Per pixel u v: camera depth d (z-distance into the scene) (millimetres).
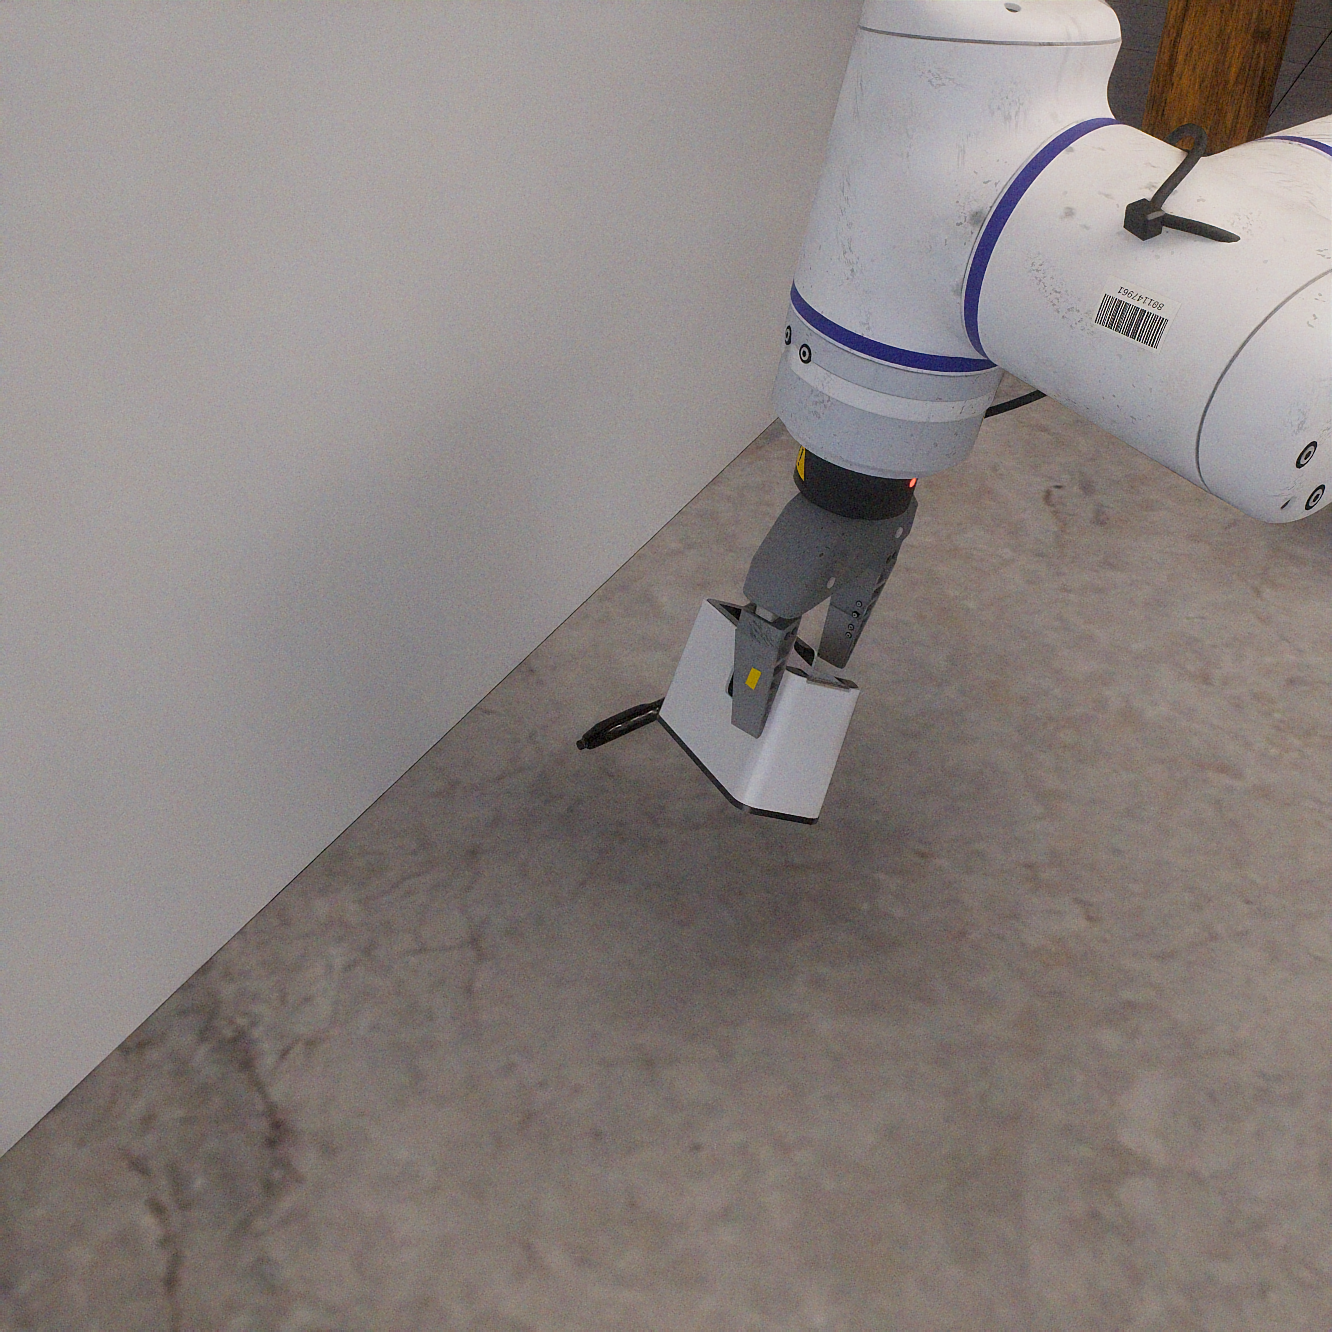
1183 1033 807
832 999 822
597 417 1054
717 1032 802
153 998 803
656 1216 715
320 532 815
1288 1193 731
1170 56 3411
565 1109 762
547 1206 718
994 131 592
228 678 782
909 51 592
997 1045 799
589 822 930
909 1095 772
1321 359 514
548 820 930
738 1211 718
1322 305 517
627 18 940
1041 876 899
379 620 888
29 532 640
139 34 617
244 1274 689
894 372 656
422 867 896
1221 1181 736
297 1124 753
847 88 628
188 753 771
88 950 747
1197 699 1037
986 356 629
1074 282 566
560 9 874
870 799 951
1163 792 961
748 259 1200
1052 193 574
